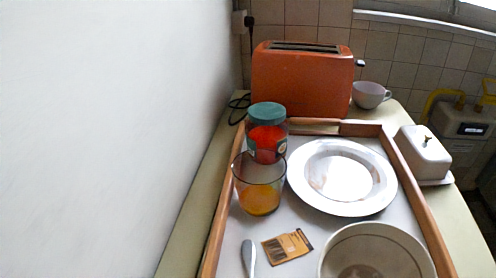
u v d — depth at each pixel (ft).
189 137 1.440
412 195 1.147
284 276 0.899
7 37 0.335
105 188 0.704
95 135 0.656
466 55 2.414
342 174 1.362
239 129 1.662
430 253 0.893
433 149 1.380
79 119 0.586
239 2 2.525
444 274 0.756
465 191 3.986
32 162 0.434
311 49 1.873
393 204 1.168
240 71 2.948
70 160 0.557
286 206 1.214
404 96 2.966
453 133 2.606
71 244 0.535
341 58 1.676
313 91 1.862
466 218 1.110
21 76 0.389
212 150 1.773
